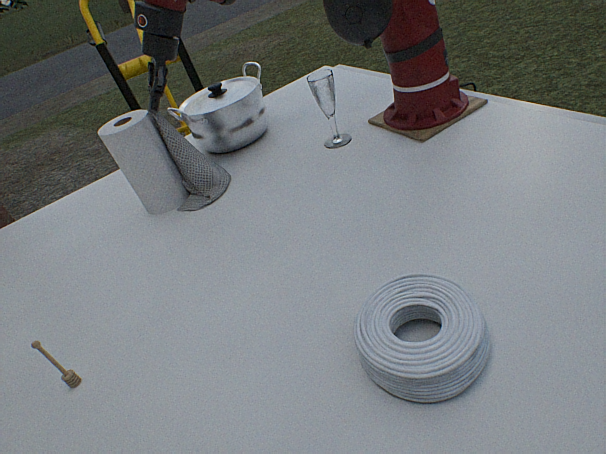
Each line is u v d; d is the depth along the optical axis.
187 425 0.617
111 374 0.737
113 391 0.706
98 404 0.694
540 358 0.546
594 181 0.763
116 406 0.681
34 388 0.765
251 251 0.892
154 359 0.735
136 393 0.689
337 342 0.653
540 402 0.506
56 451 0.648
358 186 0.965
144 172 1.061
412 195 0.882
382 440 0.523
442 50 1.008
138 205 1.208
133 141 1.018
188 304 0.820
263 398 0.615
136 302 0.871
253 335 0.713
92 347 0.804
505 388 0.529
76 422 0.679
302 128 1.292
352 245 0.816
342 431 0.546
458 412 0.523
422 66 1.004
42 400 0.737
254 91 1.246
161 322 0.803
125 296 0.897
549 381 0.521
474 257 0.706
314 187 1.015
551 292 0.614
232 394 0.636
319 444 0.541
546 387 0.517
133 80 6.059
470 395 0.535
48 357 0.700
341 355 0.633
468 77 3.041
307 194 1.000
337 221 0.887
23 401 0.748
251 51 5.414
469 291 0.656
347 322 0.677
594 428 0.470
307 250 0.842
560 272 0.636
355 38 0.839
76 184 3.612
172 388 0.676
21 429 0.701
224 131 1.240
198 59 5.916
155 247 1.011
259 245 0.900
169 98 1.988
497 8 3.988
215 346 0.718
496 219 0.759
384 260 0.760
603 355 0.527
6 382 0.798
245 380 0.648
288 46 5.089
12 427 0.710
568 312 0.583
